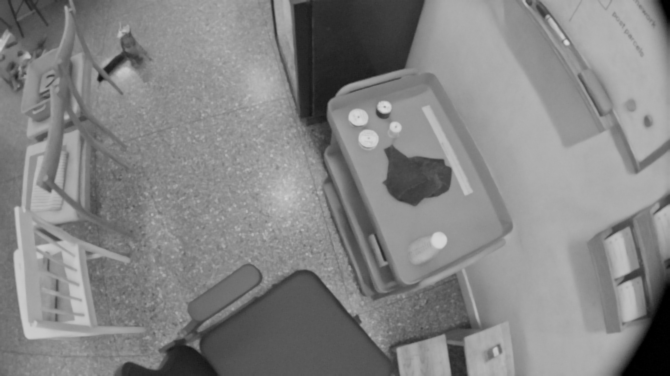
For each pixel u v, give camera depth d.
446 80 1.312
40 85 1.587
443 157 1.026
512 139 0.978
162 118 1.991
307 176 1.814
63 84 1.477
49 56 1.540
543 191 0.861
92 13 2.487
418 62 1.512
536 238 0.921
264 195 1.778
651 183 0.435
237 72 2.107
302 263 1.630
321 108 1.781
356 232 1.190
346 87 1.041
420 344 1.220
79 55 1.664
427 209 0.961
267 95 2.028
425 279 0.814
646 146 0.434
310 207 1.745
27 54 2.267
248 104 2.007
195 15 2.352
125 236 1.696
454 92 1.276
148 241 1.685
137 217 1.740
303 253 1.650
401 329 1.471
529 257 0.967
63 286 1.142
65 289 1.136
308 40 1.335
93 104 2.066
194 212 1.748
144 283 1.591
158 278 1.603
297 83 1.569
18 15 2.554
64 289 1.136
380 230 0.885
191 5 2.405
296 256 1.645
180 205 1.765
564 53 0.602
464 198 0.969
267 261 1.638
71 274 1.166
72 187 1.330
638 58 0.408
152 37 2.285
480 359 0.959
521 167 0.957
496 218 0.936
